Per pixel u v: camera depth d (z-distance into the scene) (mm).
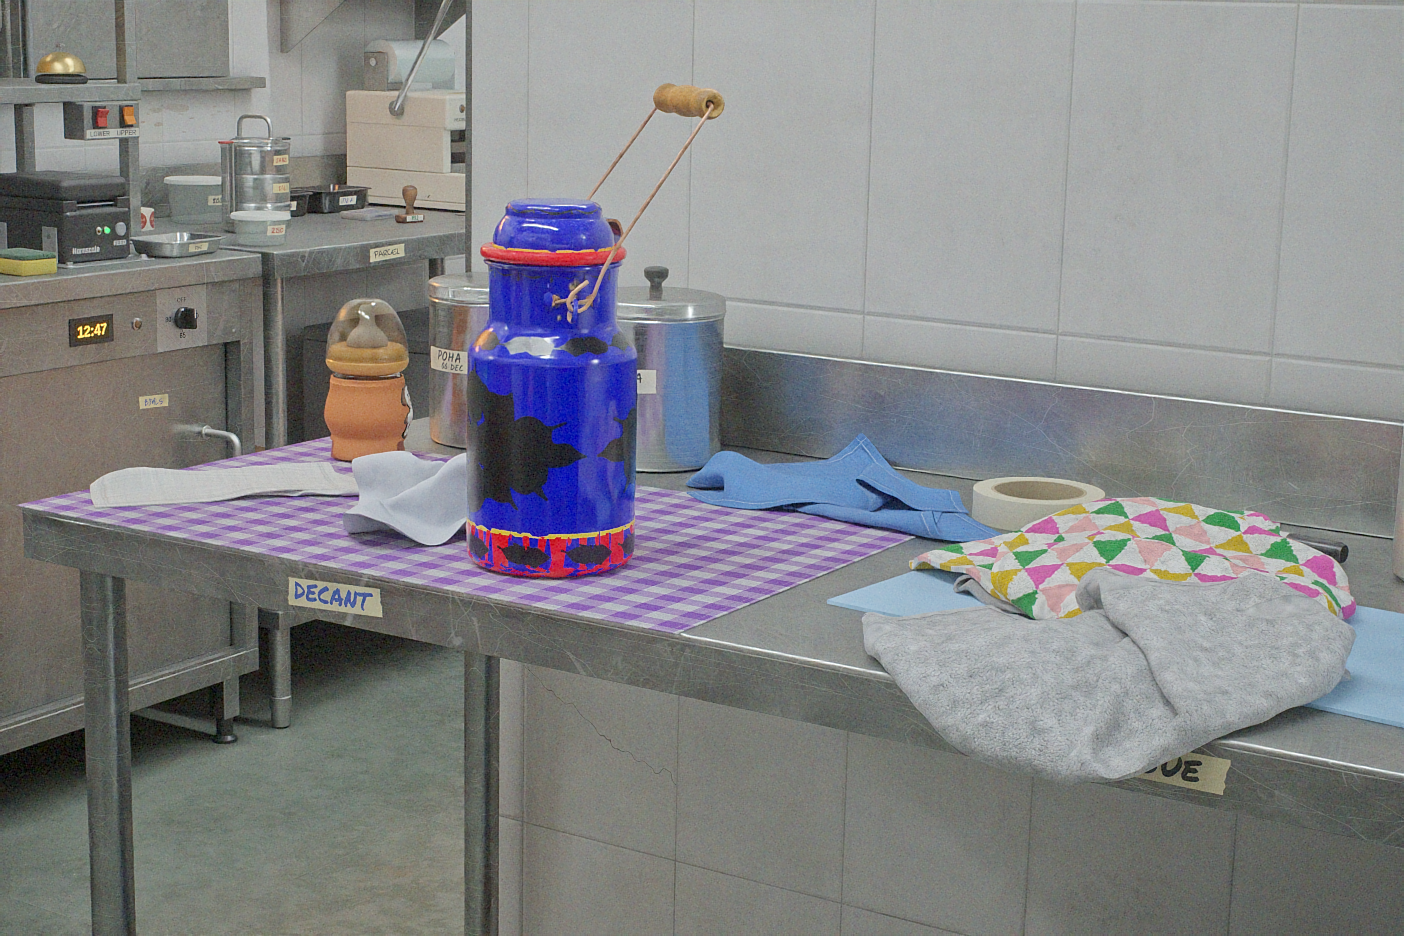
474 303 2145
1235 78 1930
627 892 2426
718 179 2220
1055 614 1562
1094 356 2041
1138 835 2095
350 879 3358
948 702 1429
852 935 2282
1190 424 1973
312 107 4725
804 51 2146
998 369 2093
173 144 4403
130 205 3877
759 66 2175
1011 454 2069
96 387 3586
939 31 2069
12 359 3390
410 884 3345
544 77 2310
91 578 1908
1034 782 2144
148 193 4312
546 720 2447
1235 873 2050
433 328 2183
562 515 1678
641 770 2389
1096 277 2027
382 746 3958
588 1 2267
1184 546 1688
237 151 4063
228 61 4450
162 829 3540
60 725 3568
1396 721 1394
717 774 2338
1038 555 1629
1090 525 1719
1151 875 2095
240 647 3921
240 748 3929
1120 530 1702
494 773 2423
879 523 1876
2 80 3846
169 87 4320
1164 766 1384
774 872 2320
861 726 1495
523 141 2337
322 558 1741
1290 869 2021
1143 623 1436
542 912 2494
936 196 2098
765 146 2186
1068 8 2000
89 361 3521
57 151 4158
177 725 4044
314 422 4677
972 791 2181
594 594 1655
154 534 1820
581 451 1673
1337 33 1879
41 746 3914
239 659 3901
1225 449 1960
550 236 1654
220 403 3829
